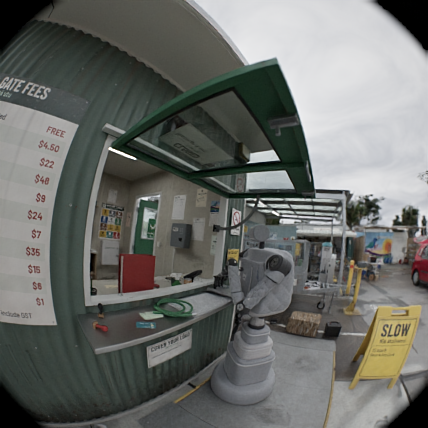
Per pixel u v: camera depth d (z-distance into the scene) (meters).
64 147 0.458
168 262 2.251
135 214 3.074
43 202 0.410
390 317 0.707
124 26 0.381
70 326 0.449
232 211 1.552
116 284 1.122
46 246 0.419
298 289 2.613
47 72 0.263
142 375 0.698
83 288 0.542
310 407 0.534
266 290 0.844
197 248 1.985
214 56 0.695
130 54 0.596
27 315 0.283
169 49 0.630
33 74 0.200
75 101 0.443
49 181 0.425
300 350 1.448
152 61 0.713
